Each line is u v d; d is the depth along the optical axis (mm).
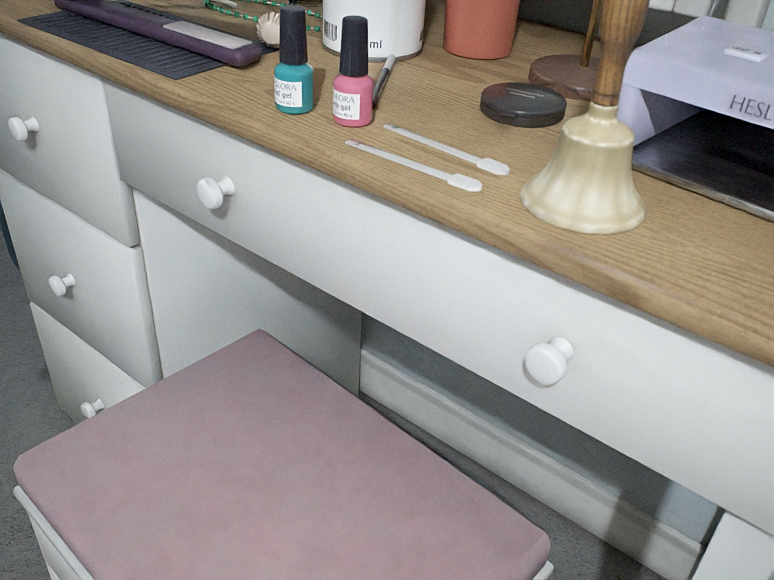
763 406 417
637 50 508
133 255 848
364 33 536
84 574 622
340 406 740
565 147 453
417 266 549
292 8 549
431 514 636
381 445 699
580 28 860
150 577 572
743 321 388
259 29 700
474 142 561
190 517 620
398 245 553
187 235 899
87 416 1096
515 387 537
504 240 464
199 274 942
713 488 462
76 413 1210
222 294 991
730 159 538
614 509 1128
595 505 1151
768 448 426
